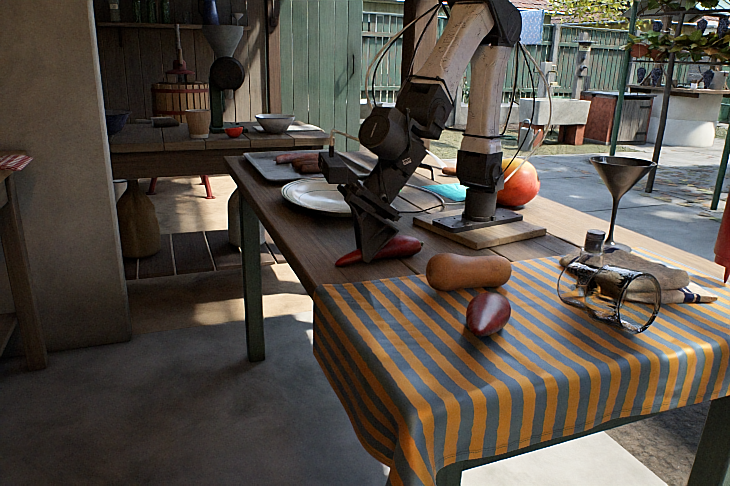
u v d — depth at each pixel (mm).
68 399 1769
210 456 1542
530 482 1477
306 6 4951
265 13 4787
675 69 10883
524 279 871
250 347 2003
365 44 8464
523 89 9694
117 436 1606
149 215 2420
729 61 4205
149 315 2363
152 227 2434
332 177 806
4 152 1727
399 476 517
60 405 1736
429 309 757
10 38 1684
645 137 8041
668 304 792
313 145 2333
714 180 5617
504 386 575
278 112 5024
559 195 4736
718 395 705
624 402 643
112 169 2123
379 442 614
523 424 584
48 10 1698
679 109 7870
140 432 1628
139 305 2453
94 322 2064
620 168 935
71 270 1974
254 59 4842
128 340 2134
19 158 1595
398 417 546
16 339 1978
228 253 2564
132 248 2403
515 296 807
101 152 1887
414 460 516
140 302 2483
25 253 1813
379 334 683
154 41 4508
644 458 1577
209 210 3974
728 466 877
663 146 7943
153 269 2348
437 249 1000
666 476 1506
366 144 809
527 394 578
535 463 1549
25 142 1792
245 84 4884
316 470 1503
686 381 667
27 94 1750
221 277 2790
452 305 771
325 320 770
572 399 602
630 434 1681
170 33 4533
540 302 788
